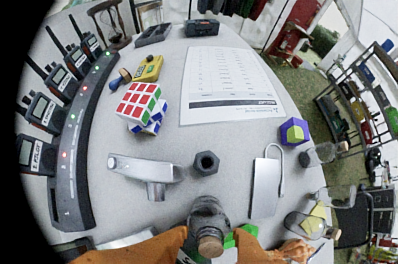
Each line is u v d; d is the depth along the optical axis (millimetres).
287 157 183
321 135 1308
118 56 172
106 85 141
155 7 349
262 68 276
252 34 1401
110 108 129
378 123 1476
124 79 153
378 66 970
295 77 1752
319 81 2191
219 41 303
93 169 75
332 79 2651
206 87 201
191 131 162
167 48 238
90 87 90
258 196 137
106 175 85
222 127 177
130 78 160
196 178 137
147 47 228
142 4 190
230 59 260
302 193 159
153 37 222
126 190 93
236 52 285
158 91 121
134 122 103
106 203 64
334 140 1383
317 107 1550
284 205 144
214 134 169
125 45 210
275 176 155
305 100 1517
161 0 427
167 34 278
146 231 67
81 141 65
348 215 201
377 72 1088
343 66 2318
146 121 108
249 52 304
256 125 194
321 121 1442
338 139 1257
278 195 151
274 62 1683
